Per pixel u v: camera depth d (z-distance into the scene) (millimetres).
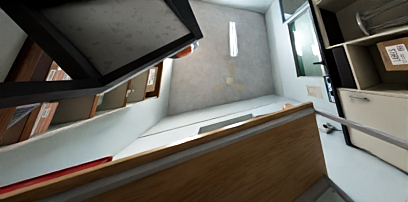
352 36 1213
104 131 883
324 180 558
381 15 995
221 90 2418
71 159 687
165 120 1715
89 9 335
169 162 326
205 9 2790
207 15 2768
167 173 343
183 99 2080
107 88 300
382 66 988
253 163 454
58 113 583
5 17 279
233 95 2499
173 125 1504
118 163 308
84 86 247
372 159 715
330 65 1034
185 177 358
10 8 255
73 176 274
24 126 414
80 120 605
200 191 364
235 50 2795
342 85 919
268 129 484
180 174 355
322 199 524
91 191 258
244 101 2444
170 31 415
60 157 640
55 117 576
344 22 1291
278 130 542
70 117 595
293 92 2225
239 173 424
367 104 749
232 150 435
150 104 1467
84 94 258
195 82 2244
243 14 3278
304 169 545
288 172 506
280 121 521
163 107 1804
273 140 518
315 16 1166
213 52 2574
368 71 939
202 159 388
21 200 239
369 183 576
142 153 339
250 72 2846
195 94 2187
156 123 1606
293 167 523
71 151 687
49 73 473
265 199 437
